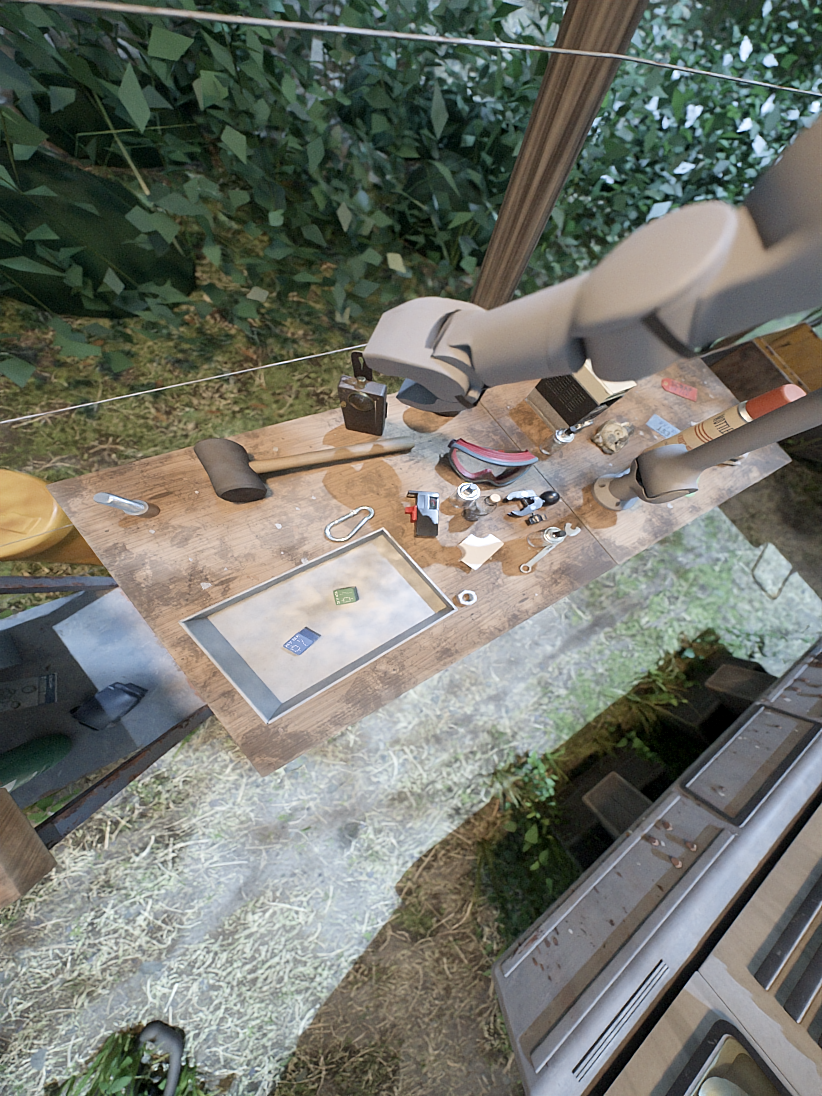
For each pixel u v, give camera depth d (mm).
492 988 1004
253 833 964
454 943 1011
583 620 1406
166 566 364
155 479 384
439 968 986
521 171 364
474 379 243
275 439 431
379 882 1005
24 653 605
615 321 145
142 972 840
